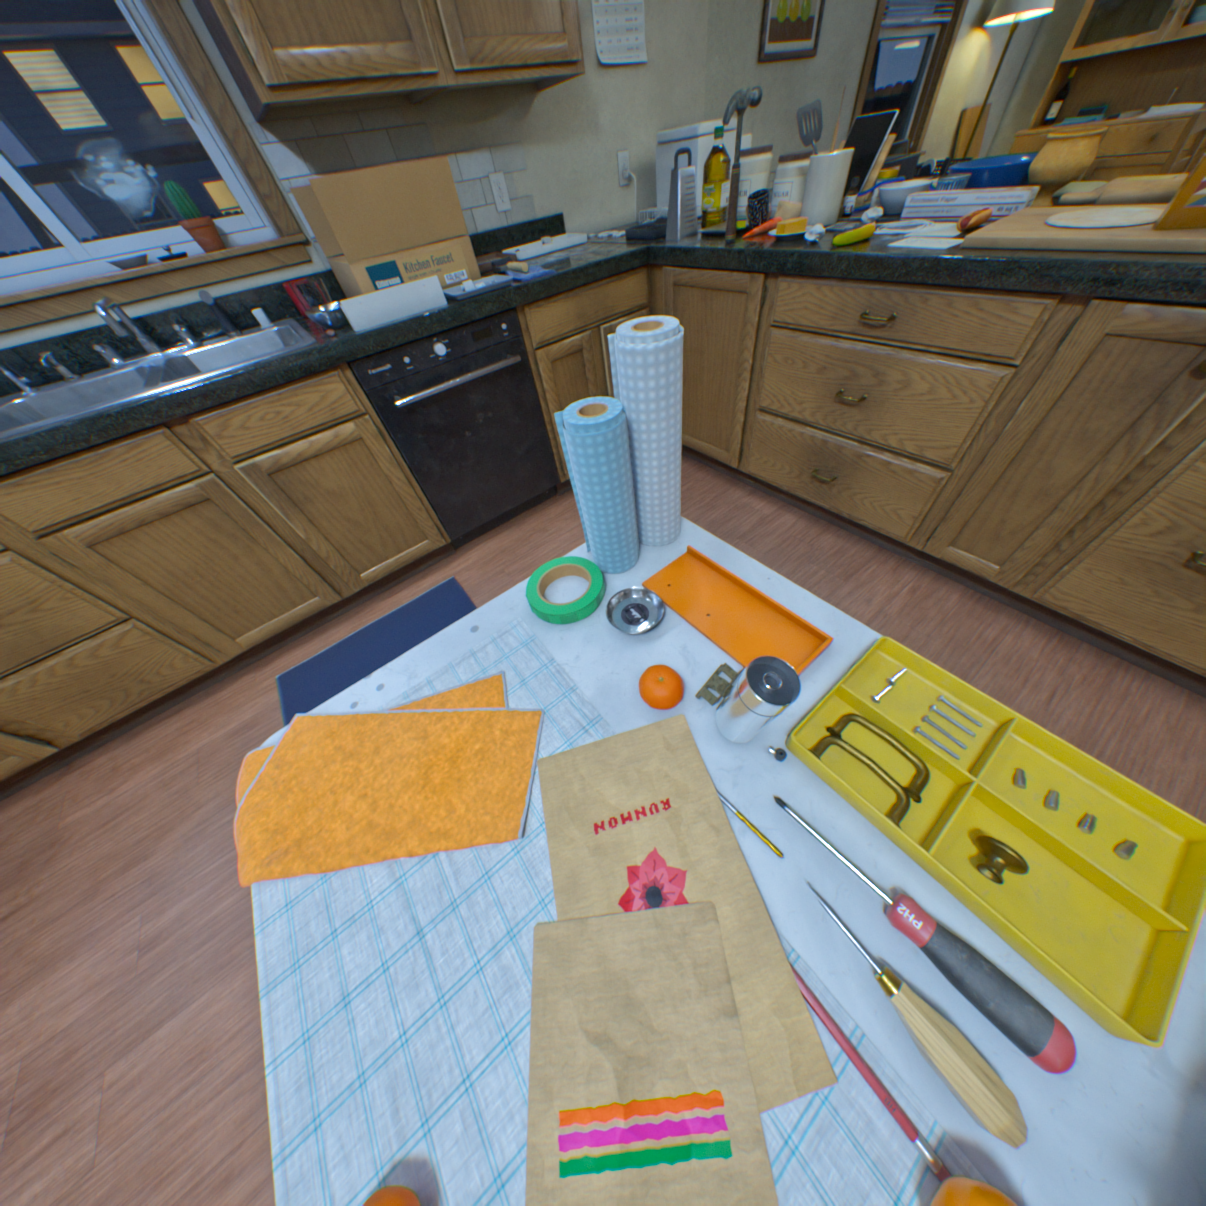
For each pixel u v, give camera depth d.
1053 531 1.033
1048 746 0.359
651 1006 0.290
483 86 1.423
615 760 0.411
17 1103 0.817
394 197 1.164
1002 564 1.171
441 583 1.711
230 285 1.327
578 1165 0.248
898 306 1.034
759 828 0.357
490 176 1.582
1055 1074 0.250
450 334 1.289
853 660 0.454
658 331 0.405
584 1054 0.278
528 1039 0.288
